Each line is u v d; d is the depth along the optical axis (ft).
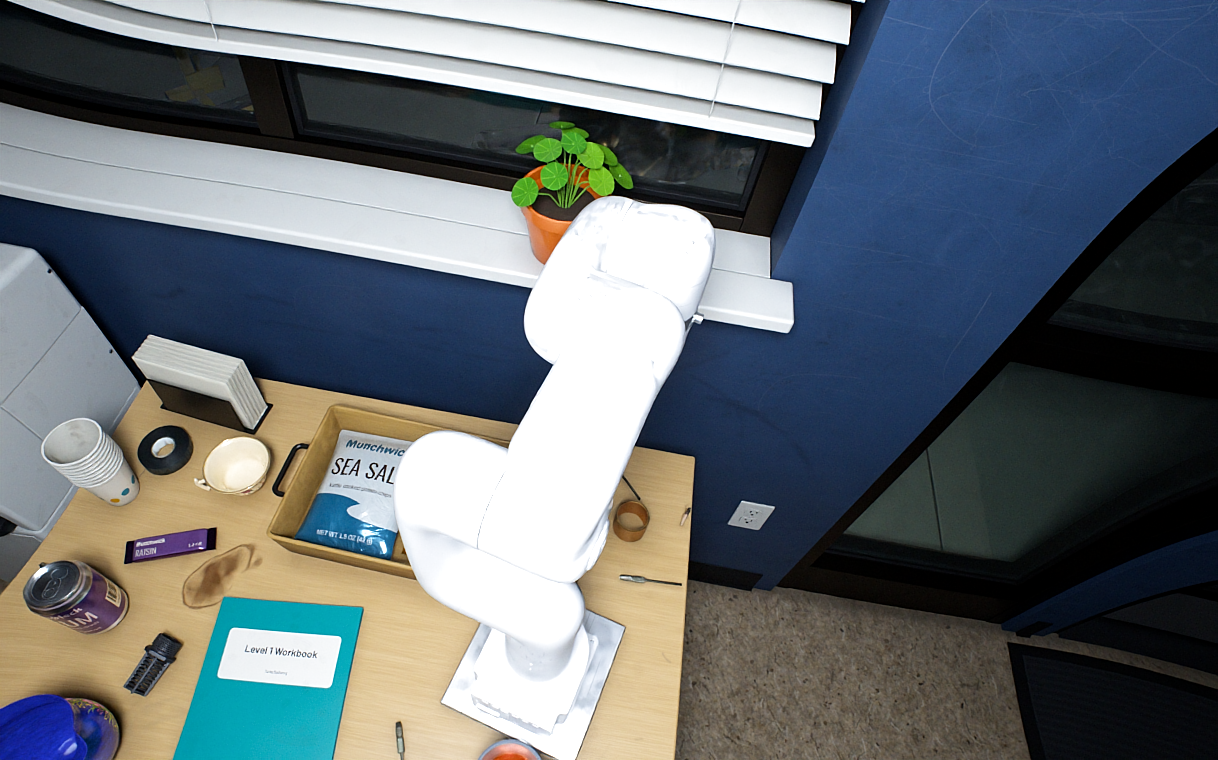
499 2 2.268
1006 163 2.286
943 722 5.223
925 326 2.980
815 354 3.242
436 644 2.932
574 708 2.795
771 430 3.814
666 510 3.403
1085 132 2.150
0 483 3.226
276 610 2.919
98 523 3.083
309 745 2.629
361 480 3.169
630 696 2.883
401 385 4.032
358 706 2.759
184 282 3.546
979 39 1.975
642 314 1.583
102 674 2.721
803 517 4.587
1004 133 2.199
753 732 5.078
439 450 1.649
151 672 2.722
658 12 2.284
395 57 2.451
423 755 2.678
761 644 5.470
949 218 2.510
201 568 3.017
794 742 5.059
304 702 2.719
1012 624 5.578
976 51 2.004
